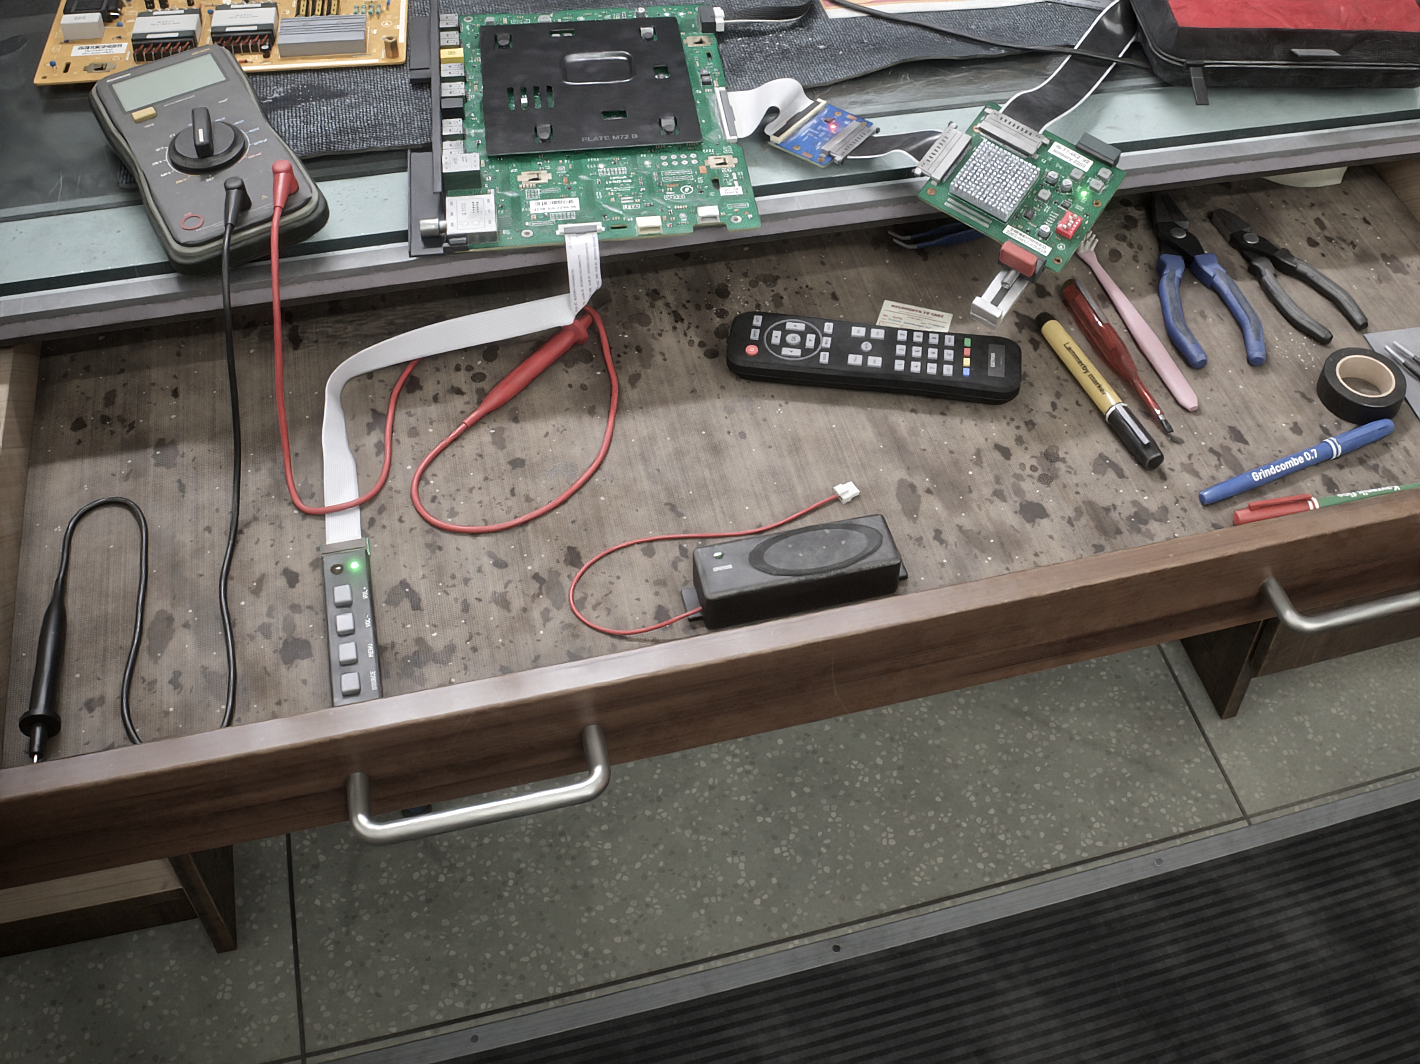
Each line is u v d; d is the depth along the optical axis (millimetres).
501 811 704
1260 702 1676
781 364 928
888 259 1038
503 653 783
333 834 1453
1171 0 1057
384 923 1396
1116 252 1067
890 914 1456
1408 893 1522
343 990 1346
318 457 863
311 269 864
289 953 1364
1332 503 903
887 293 1013
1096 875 1504
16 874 681
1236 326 1024
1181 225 1083
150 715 734
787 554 810
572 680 722
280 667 762
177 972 1338
